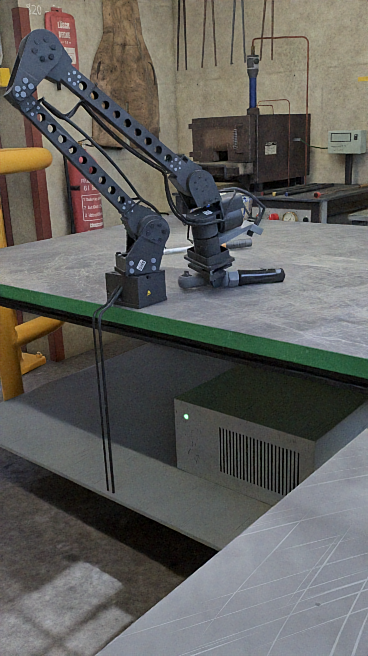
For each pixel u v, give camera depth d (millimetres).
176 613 271
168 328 1238
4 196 3104
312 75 2955
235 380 1731
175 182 1318
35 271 1699
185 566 1659
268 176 2757
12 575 1654
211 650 251
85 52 2989
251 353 1133
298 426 1453
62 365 3135
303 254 1768
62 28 2816
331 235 2044
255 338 1106
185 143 3548
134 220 1286
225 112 3321
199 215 1341
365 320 1161
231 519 1466
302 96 3015
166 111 3469
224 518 1471
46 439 1889
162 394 2173
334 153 2852
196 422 1604
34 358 3149
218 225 1372
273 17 2937
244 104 3234
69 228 3097
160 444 1829
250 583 287
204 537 1406
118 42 3082
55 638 1441
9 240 3174
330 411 1521
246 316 1217
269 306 1277
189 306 1302
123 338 3502
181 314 1249
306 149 2905
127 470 1697
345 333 1095
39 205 2940
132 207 1273
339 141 2818
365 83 2804
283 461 1452
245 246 1874
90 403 2126
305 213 2474
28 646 1422
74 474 1688
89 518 1883
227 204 1345
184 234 2187
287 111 3087
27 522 1877
